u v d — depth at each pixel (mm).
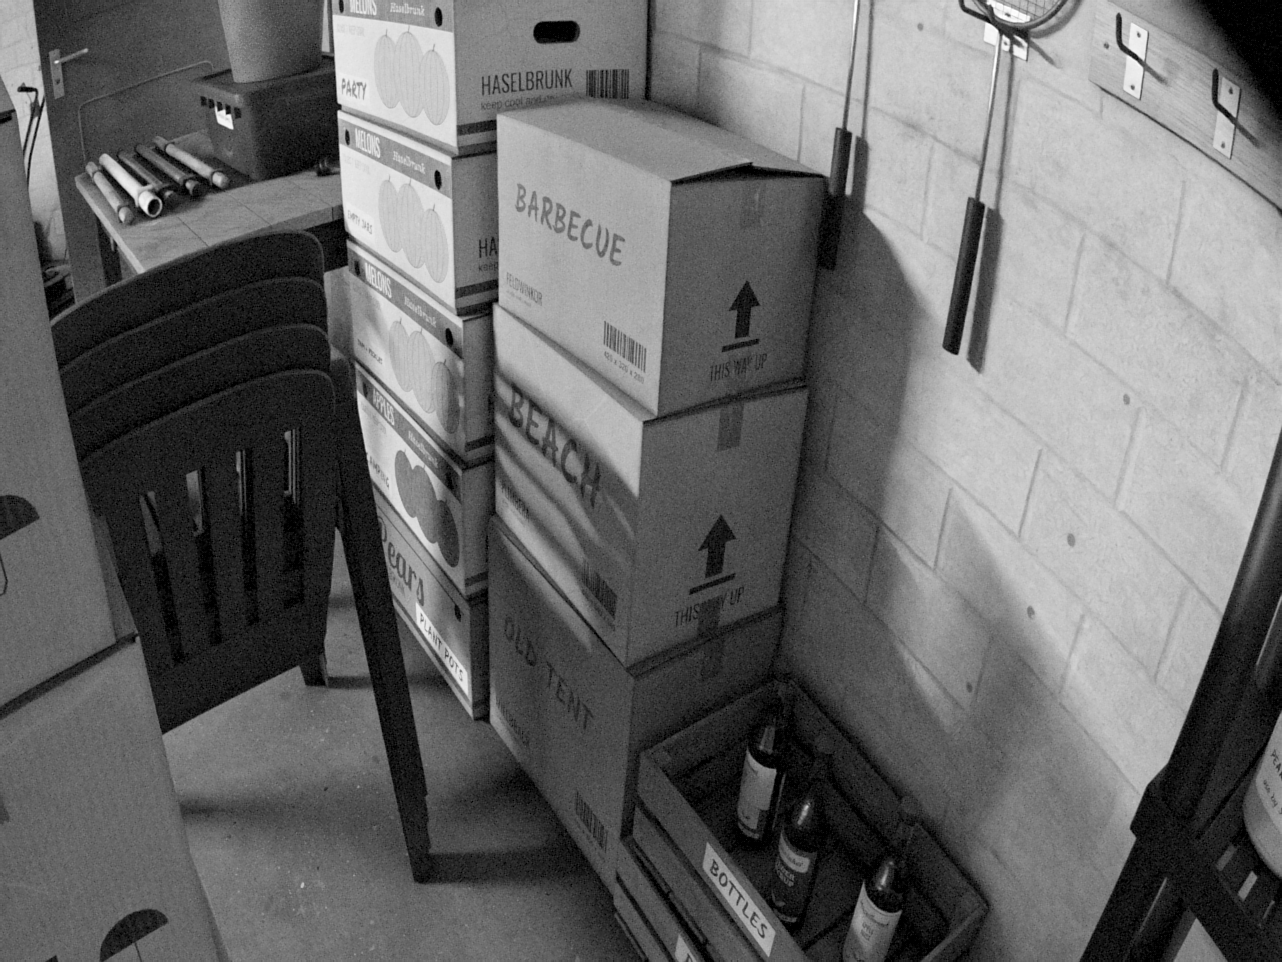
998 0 715
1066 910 1181
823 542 1426
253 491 1200
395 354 1733
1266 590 484
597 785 1678
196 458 1099
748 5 1065
